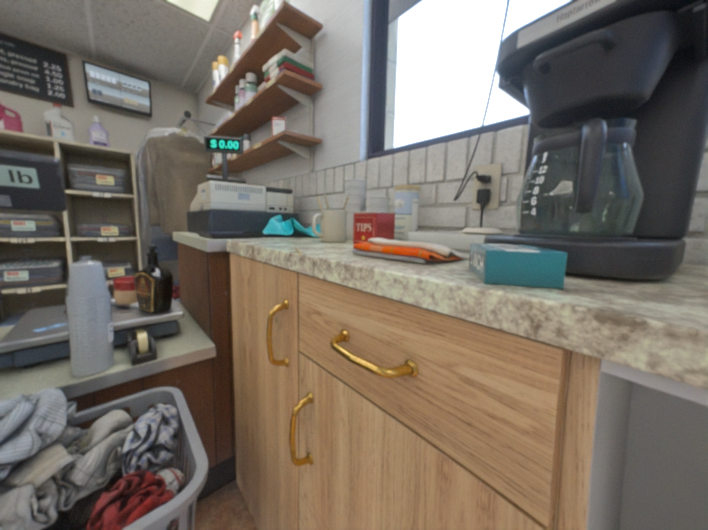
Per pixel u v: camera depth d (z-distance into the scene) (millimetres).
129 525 432
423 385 328
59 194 761
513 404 253
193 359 856
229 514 927
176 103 2776
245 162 1684
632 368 208
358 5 1046
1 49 2092
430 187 862
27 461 499
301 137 1177
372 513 412
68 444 599
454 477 304
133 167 2259
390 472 378
